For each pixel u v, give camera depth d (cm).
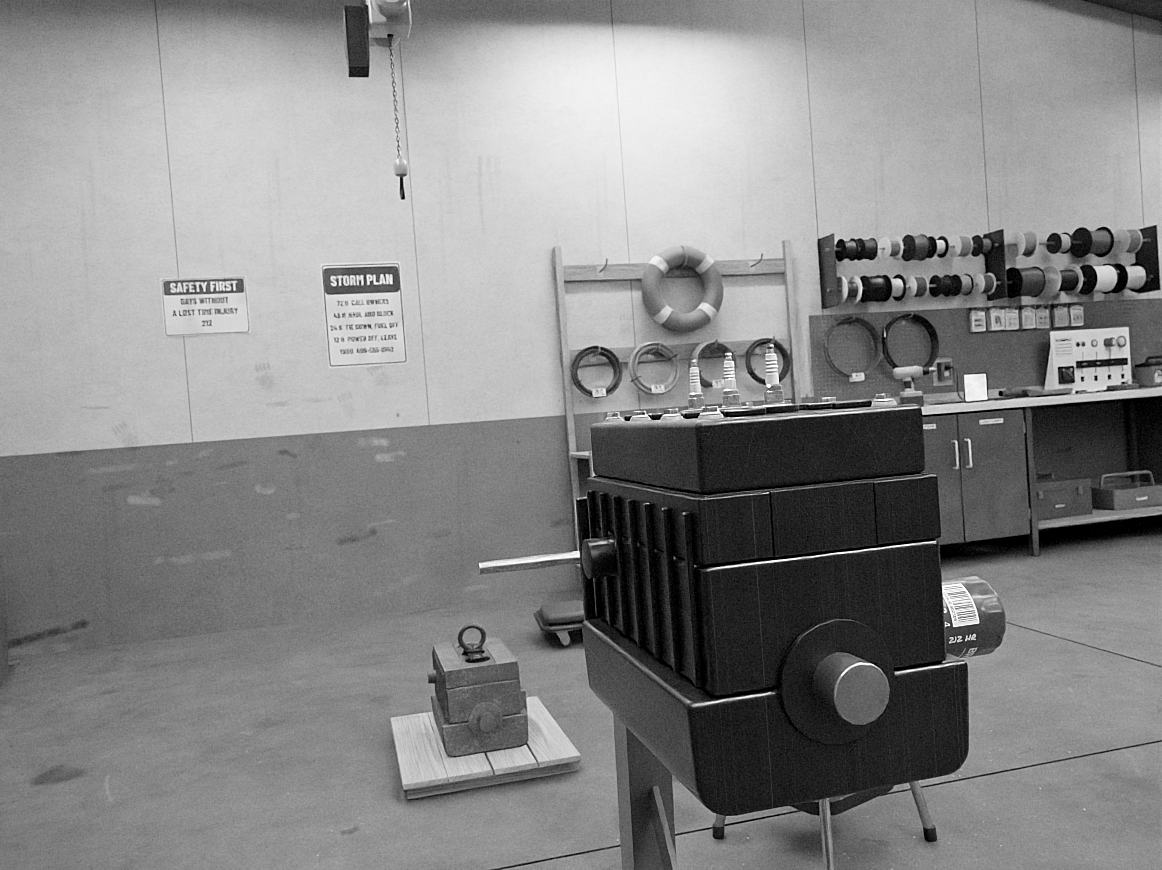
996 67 607.2
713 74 558.6
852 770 75.3
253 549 496.3
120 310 479.5
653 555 82.8
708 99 558.0
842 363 579.3
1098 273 605.0
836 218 579.7
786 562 73.7
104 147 476.9
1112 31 629.3
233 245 492.7
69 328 473.7
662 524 78.5
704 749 72.1
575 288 538.9
